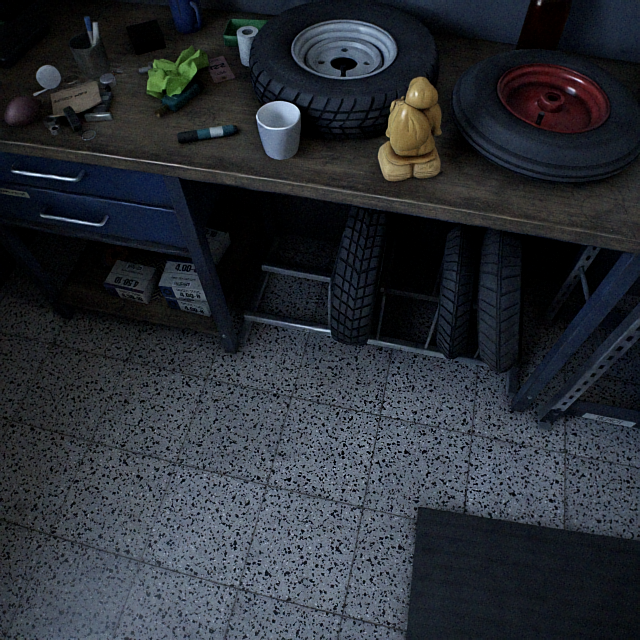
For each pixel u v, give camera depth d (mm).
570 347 1319
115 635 1379
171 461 1634
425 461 1624
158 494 1580
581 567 1448
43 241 2114
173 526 1531
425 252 2012
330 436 1671
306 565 1472
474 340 1846
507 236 1436
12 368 1810
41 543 1505
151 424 1698
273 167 1034
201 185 1347
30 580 1451
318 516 1542
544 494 1563
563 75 1067
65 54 1264
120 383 1776
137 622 1396
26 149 1101
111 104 1152
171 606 1418
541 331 1861
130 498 1574
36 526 1530
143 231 1343
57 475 1612
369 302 1427
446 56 1230
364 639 1371
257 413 1715
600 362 1305
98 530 1525
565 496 1558
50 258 2067
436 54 1067
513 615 1389
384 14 1143
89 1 1402
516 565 1455
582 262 1590
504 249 1407
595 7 1144
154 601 1424
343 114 1003
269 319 1810
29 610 1410
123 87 1184
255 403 1733
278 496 1574
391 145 934
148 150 1068
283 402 1734
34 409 1729
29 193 1314
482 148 982
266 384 1769
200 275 1436
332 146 1064
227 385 1768
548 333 1856
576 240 964
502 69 1053
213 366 1806
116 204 1271
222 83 1183
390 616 1399
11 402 1743
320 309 1922
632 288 1905
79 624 1393
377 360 1810
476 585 1431
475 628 1375
